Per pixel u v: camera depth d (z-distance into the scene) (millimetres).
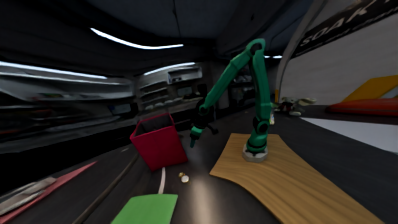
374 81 817
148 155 361
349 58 843
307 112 770
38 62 1847
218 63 3154
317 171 323
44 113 1947
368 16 816
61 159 1314
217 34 2185
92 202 371
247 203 253
